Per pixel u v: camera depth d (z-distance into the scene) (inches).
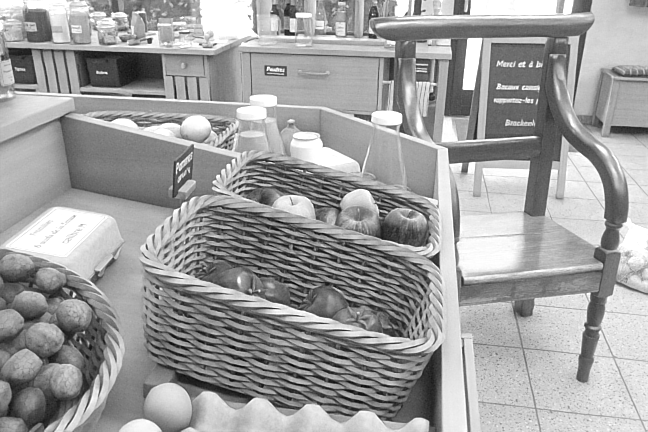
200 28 146.23
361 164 59.19
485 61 126.64
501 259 69.32
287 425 22.16
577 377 75.17
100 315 24.38
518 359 78.99
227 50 141.28
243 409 22.44
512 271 66.35
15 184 36.93
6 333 21.55
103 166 41.90
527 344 82.07
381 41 129.22
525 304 87.47
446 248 33.10
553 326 86.14
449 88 194.41
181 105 65.20
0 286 23.86
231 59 144.68
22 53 143.28
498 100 128.30
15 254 24.97
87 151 41.64
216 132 52.10
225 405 22.75
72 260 29.44
